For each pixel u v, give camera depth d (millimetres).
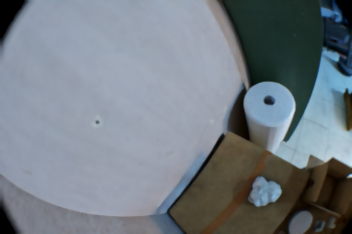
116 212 354
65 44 121
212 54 404
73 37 127
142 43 241
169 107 366
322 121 693
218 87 495
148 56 265
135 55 244
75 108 192
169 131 399
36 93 106
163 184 479
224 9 351
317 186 174
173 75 334
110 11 150
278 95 449
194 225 451
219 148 607
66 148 194
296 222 186
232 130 756
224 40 421
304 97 433
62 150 186
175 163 478
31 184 96
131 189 372
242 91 680
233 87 585
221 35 399
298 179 274
